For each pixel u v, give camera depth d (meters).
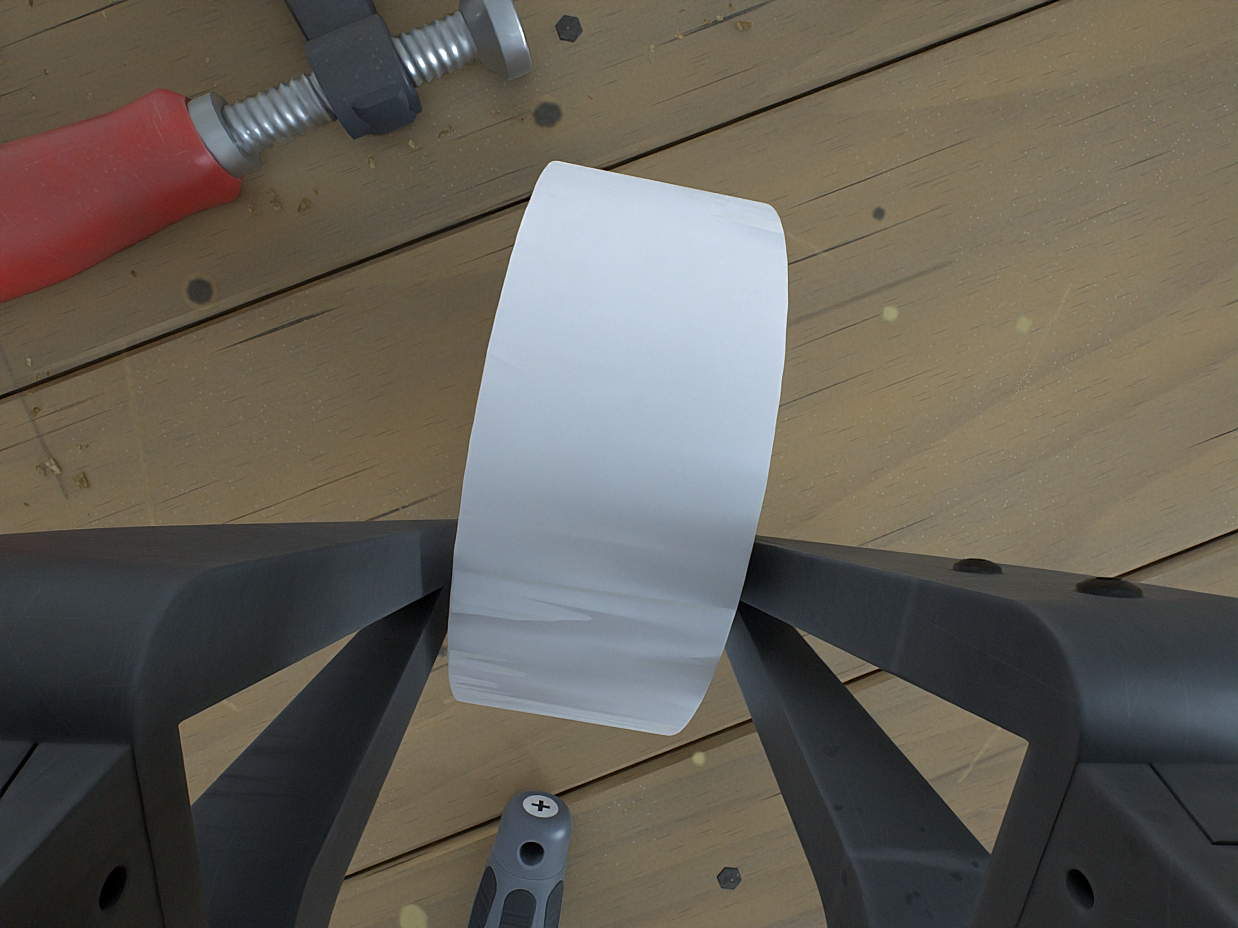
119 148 0.152
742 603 0.100
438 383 0.183
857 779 0.074
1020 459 0.190
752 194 0.183
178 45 0.175
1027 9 0.185
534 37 0.178
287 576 0.051
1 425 0.179
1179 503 0.193
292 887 0.060
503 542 0.083
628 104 0.180
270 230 0.179
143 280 0.178
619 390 0.081
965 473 0.190
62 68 0.174
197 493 0.182
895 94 0.183
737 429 0.082
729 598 0.085
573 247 0.087
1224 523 0.194
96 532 0.052
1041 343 0.188
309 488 0.183
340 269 0.184
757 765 0.193
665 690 0.094
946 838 0.069
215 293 0.179
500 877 0.170
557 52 0.179
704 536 0.082
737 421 0.082
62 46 0.174
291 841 0.063
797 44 0.181
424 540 0.086
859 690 0.193
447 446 0.184
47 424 0.180
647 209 0.095
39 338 0.178
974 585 0.053
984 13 0.182
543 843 0.169
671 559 0.083
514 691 0.099
